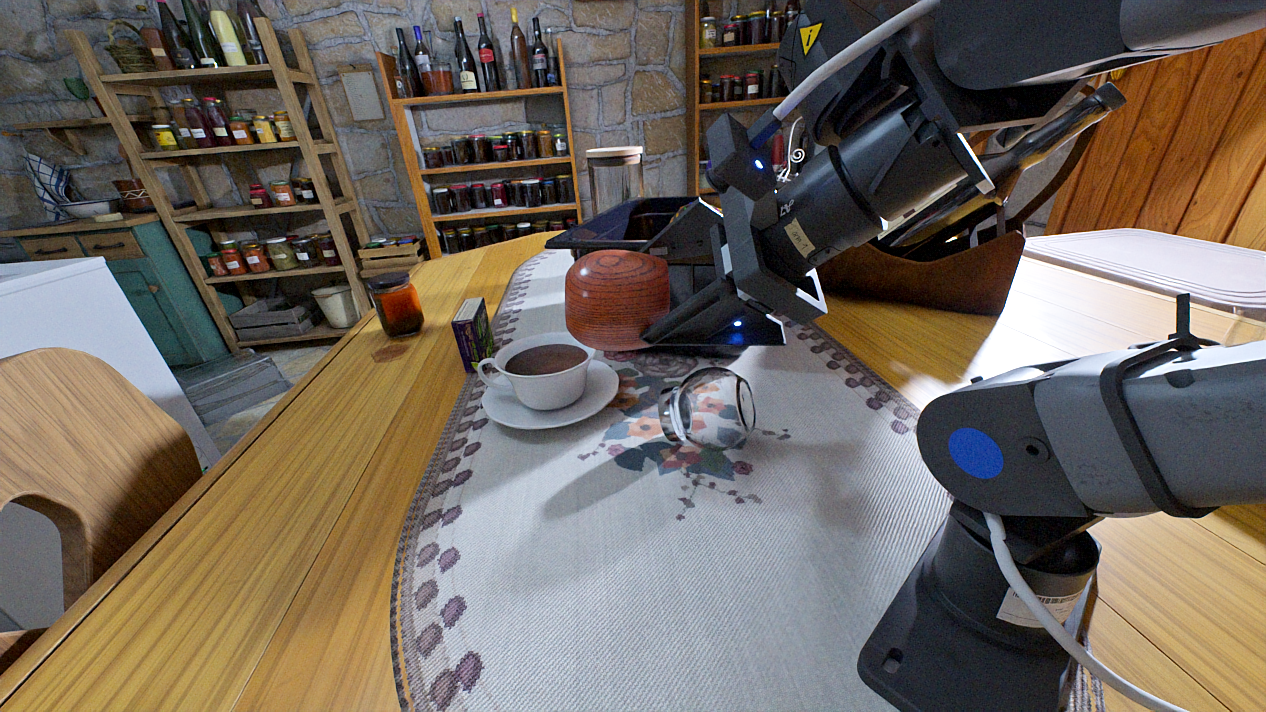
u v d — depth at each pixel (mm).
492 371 599
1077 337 567
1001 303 627
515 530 359
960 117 205
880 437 425
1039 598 231
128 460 423
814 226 275
